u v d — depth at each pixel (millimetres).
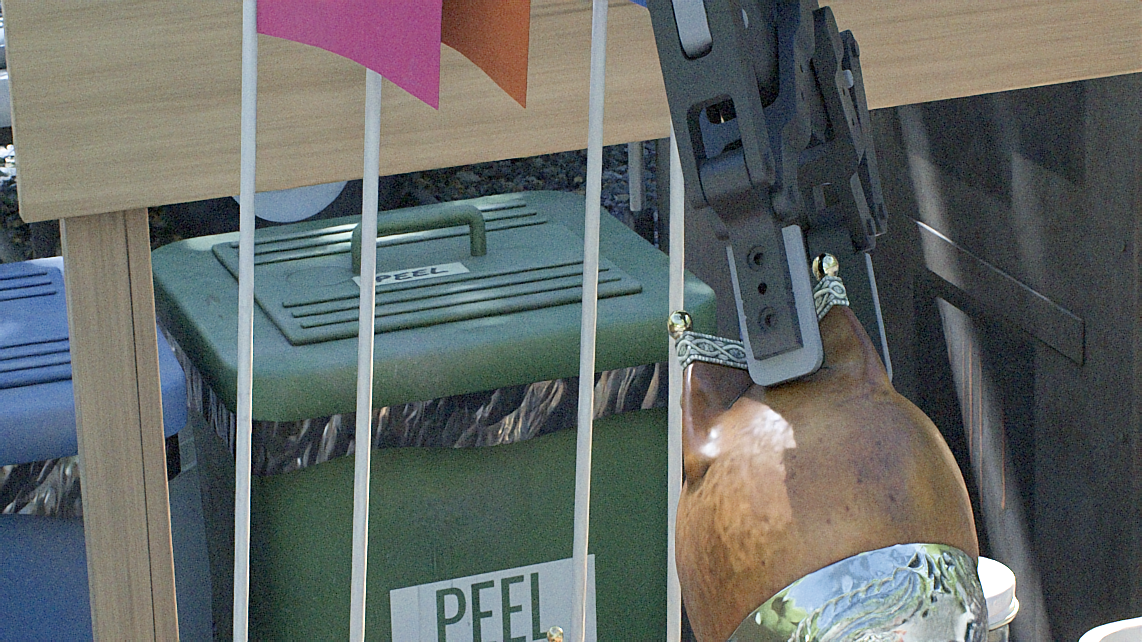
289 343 2879
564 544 2962
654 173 6121
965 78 1538
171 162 1430
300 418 2816
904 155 3454
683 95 925
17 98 1403
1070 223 3081
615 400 2917
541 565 2959
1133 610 3047
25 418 2742
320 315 2924
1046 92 3101
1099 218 3020
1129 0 1555
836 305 955
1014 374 3243
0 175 6410
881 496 914
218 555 3170
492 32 1215
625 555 2986
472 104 1466
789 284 936
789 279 937
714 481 931
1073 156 3059
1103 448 3066
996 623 1527
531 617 2970
